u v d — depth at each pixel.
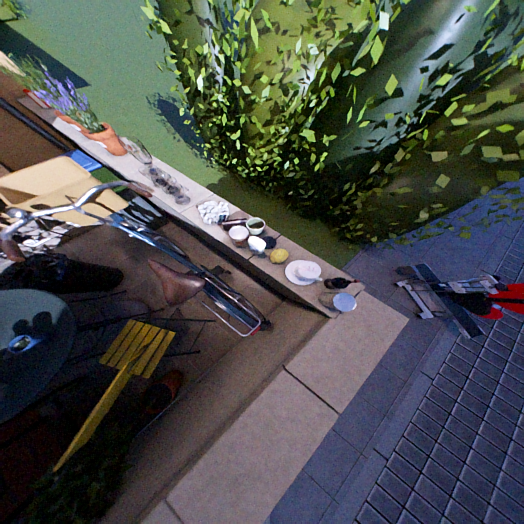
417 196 0.904
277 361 0.571
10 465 0.641
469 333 1.158
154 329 0.899
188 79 1.161
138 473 0.583
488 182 0.563
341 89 0.791
